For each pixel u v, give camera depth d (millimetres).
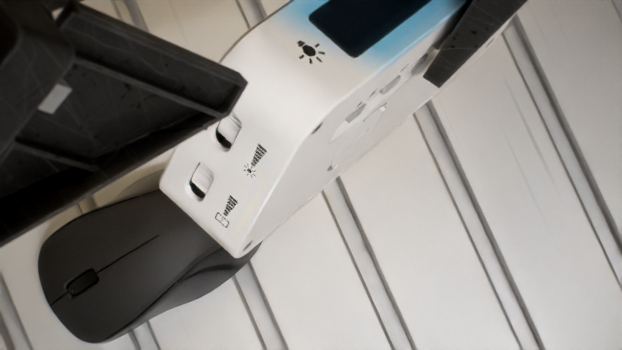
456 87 761
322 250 753
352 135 505
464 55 490
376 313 749
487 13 475
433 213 754
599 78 761
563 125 764
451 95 761
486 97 760
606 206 754
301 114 448
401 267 751
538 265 750
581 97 760
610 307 747
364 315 749
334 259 752
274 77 450
